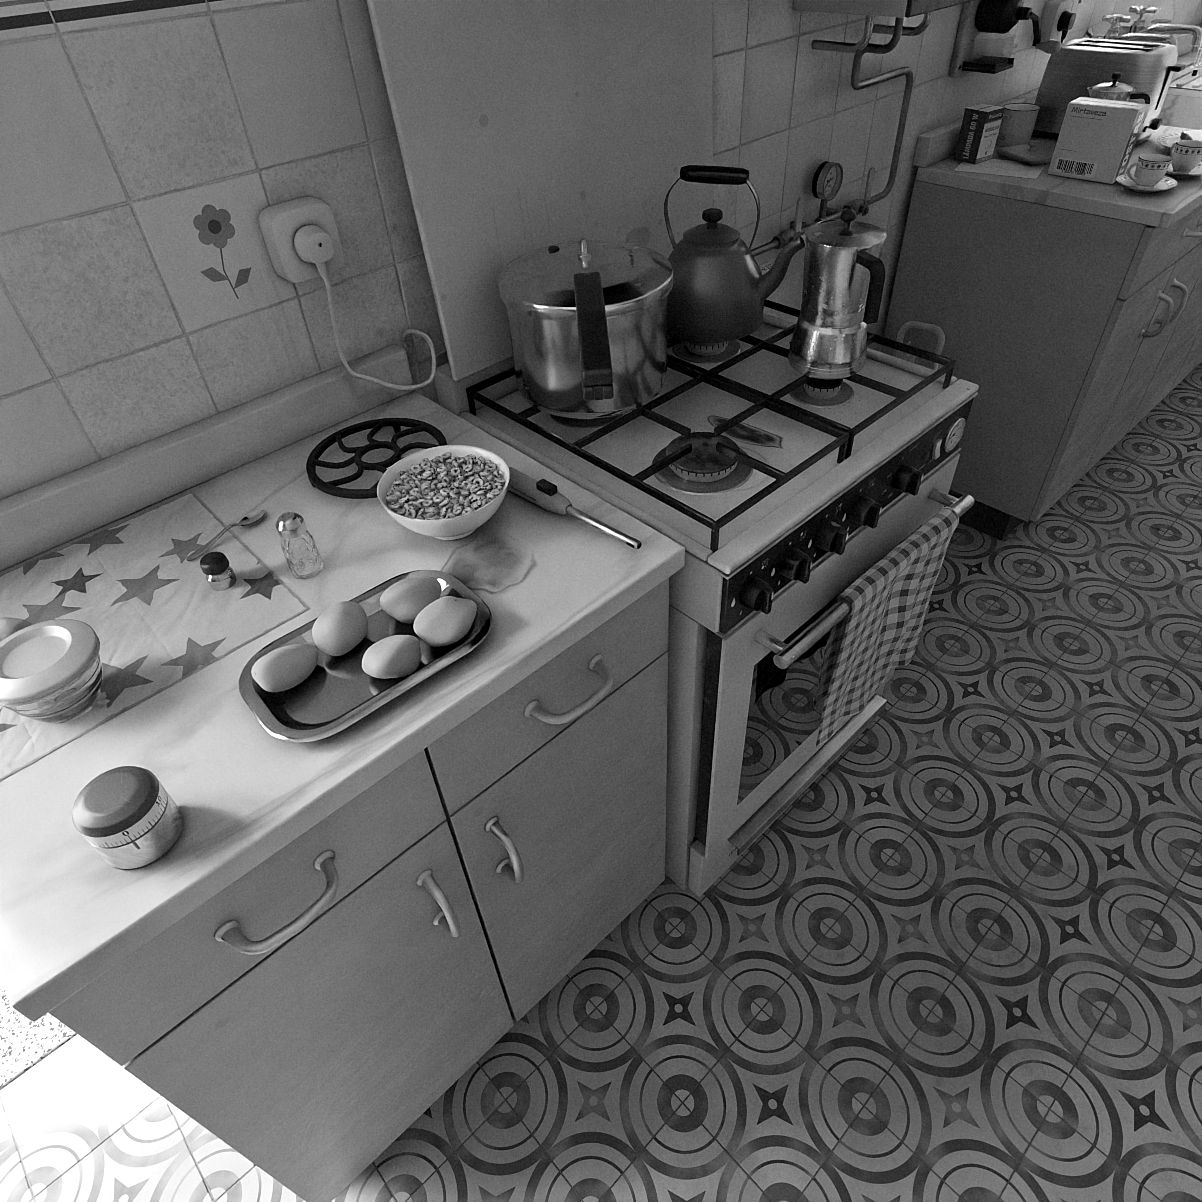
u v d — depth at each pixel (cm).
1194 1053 127.3
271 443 107.0
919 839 157.0
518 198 109.9
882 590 111.0
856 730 153.2
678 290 121.3
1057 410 193.5
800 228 160.6
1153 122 191.6
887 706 181.7
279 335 104.3
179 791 67.9
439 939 96.7
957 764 169.4
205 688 76.6
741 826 139.2
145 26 80.1
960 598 206.4
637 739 108.3
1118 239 166.9
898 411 115.8
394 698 74.5
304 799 66.7
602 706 97.3
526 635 79.7
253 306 100.3
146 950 64.4
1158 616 198.3
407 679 74.1
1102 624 197.2
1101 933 141.9
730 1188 117.4
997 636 196.0
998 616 201.0
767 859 155.5
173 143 86.4
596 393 88.0
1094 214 167.9
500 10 97.3
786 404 110.1
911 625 130.2
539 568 87.3
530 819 98.2
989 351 198.5
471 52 97.1
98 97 80.2
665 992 138.1
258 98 89.9
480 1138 123.6
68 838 65.1
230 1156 123.4
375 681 75.6
